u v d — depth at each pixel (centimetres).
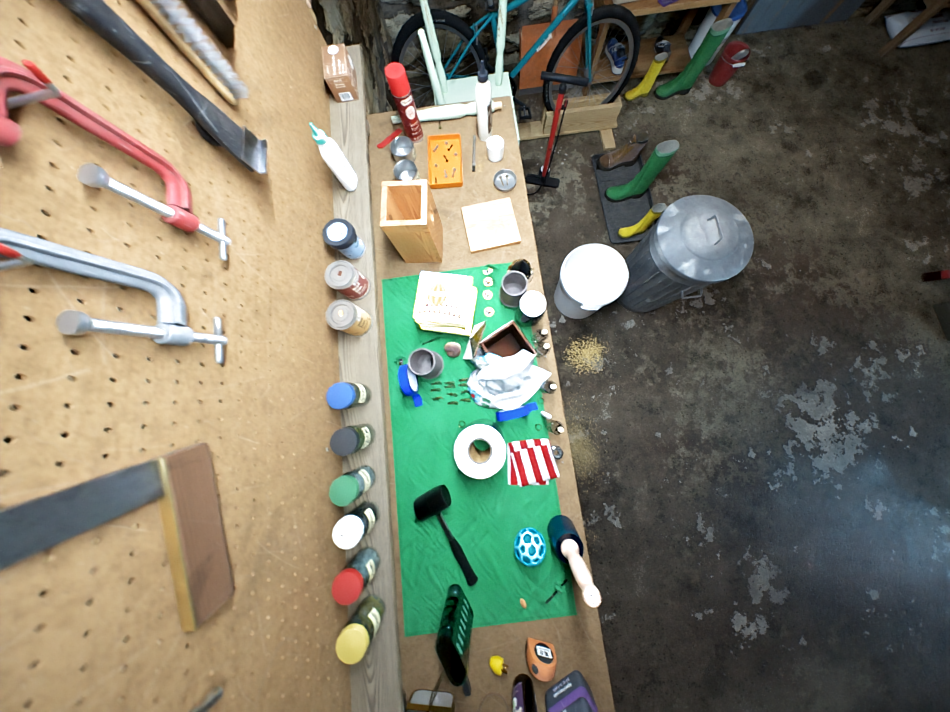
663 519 155.6
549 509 75.0
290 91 58.3
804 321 172.1
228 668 32.0
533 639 69.8
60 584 21.1
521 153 197.2
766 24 204.0
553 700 65.1
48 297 22.4
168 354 30.1
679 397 166.4
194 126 36.4
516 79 208.0
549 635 70.2
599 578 151.5
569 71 195.2
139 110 30.4
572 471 76.6
